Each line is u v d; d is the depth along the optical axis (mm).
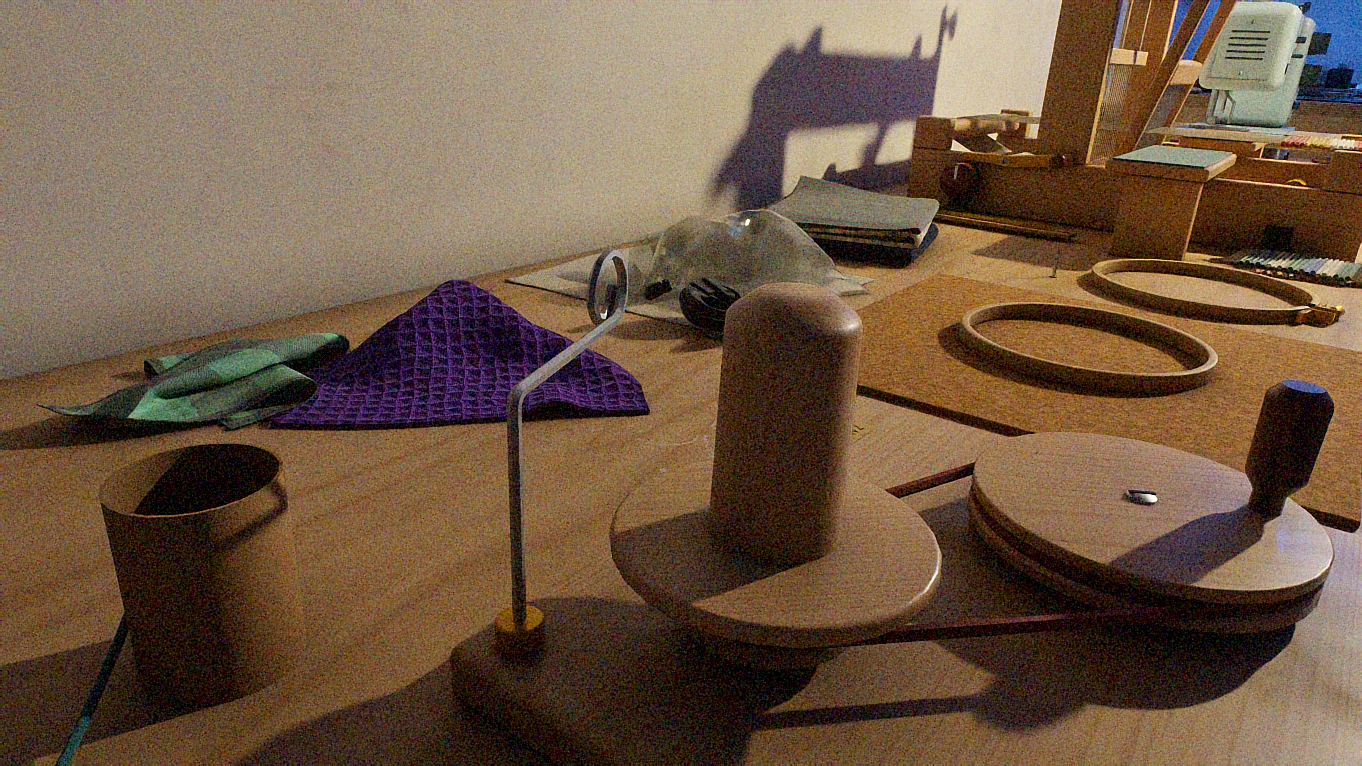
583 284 679
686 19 825
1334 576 296
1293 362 561
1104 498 296
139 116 475
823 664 242
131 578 228
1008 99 1628
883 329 590
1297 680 244
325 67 553
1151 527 279
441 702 247
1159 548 267
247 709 241
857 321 215
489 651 241
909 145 1315
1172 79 999
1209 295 736
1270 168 1164
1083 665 246
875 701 229
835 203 887
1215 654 254
